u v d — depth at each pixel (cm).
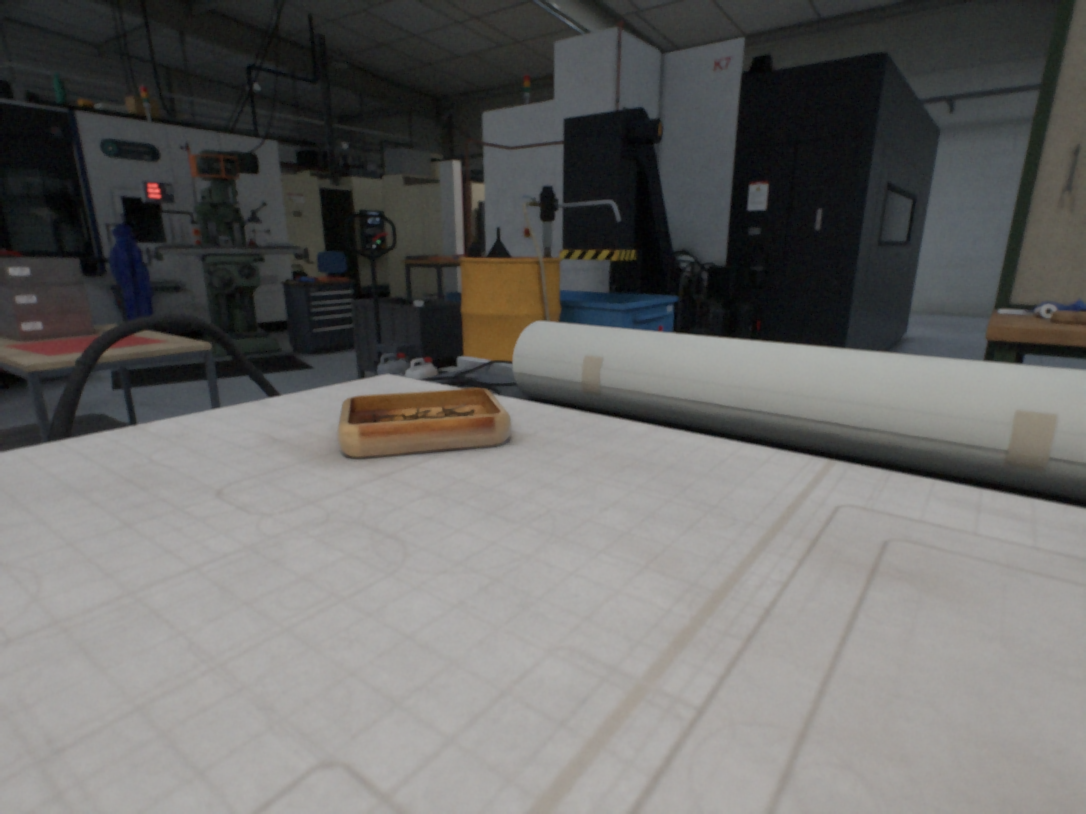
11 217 618.8
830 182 428.1
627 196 376.5
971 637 47.1
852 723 38.6
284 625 48.2
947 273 962.5
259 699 40.5
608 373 112.6
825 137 424.3
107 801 33.3
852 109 411.4
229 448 89.8
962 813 32.7
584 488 75.2
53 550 60.2
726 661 44.1
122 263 584.3
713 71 459.6
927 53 921.6
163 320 144.2
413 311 440.4
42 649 45.6
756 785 34.1
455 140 1509.3
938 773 35.1
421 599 51.7
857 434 89.3
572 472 80.5
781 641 46.4
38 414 164.8
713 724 38.4
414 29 1074.3
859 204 421.8
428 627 47.9
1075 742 37.4
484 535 63.0
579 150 377.4
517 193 519.0
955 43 900.2
